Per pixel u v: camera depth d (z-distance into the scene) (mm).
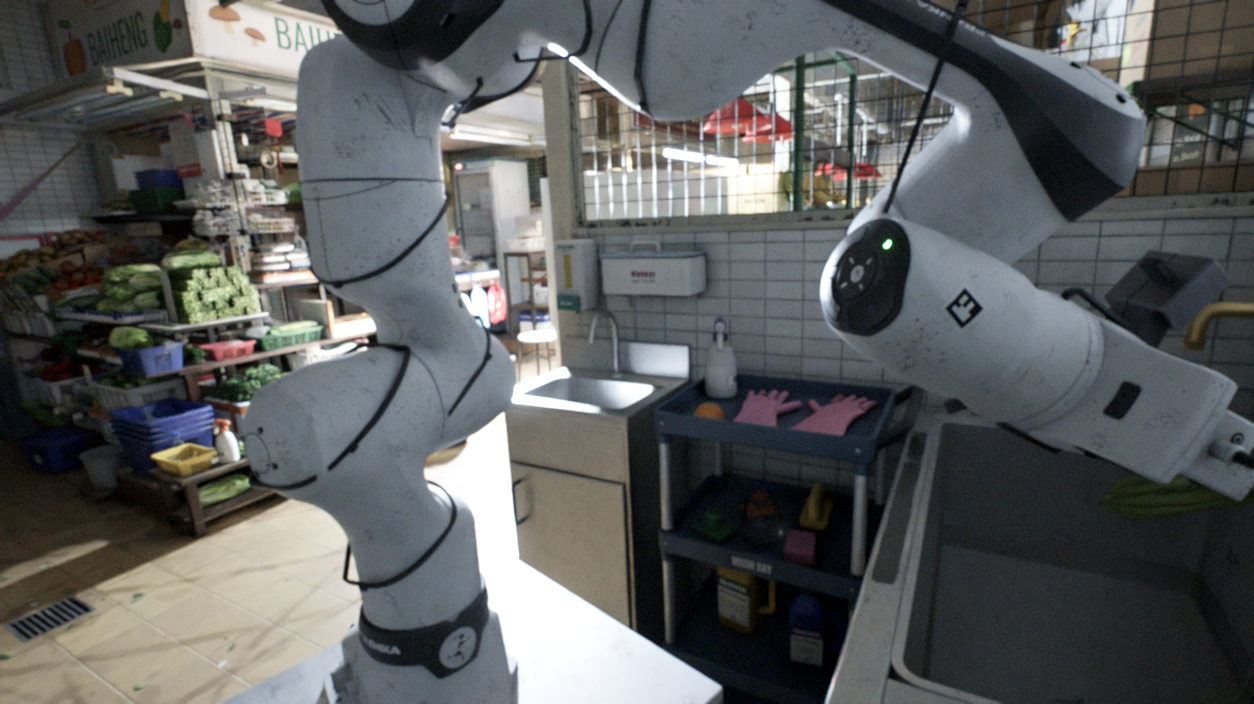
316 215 464
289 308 4402
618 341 1800
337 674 598
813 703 1315
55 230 4350
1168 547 1196
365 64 445
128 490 3098
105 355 3378
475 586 575
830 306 365
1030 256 1299
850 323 348
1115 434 330
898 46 349
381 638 536
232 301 3209
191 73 3465
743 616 1558
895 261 326
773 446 1236
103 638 2058
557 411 1548
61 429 3738
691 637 1573
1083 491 1250
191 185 3986
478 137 5067
